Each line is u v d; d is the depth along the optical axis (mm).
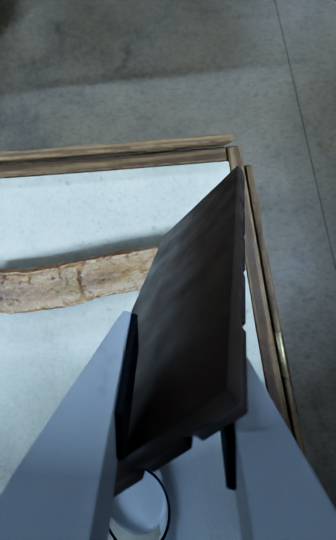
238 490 77
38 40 1431
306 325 1107
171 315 129
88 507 66
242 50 1345
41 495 68
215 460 368
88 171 549
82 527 63
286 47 1333
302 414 1053
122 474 89
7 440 470
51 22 1445
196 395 82
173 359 104
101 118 1330
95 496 67
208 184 527
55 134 1330
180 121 1300
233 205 167
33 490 69
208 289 120
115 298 500
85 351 487
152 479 355
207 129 1285
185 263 161
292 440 75
